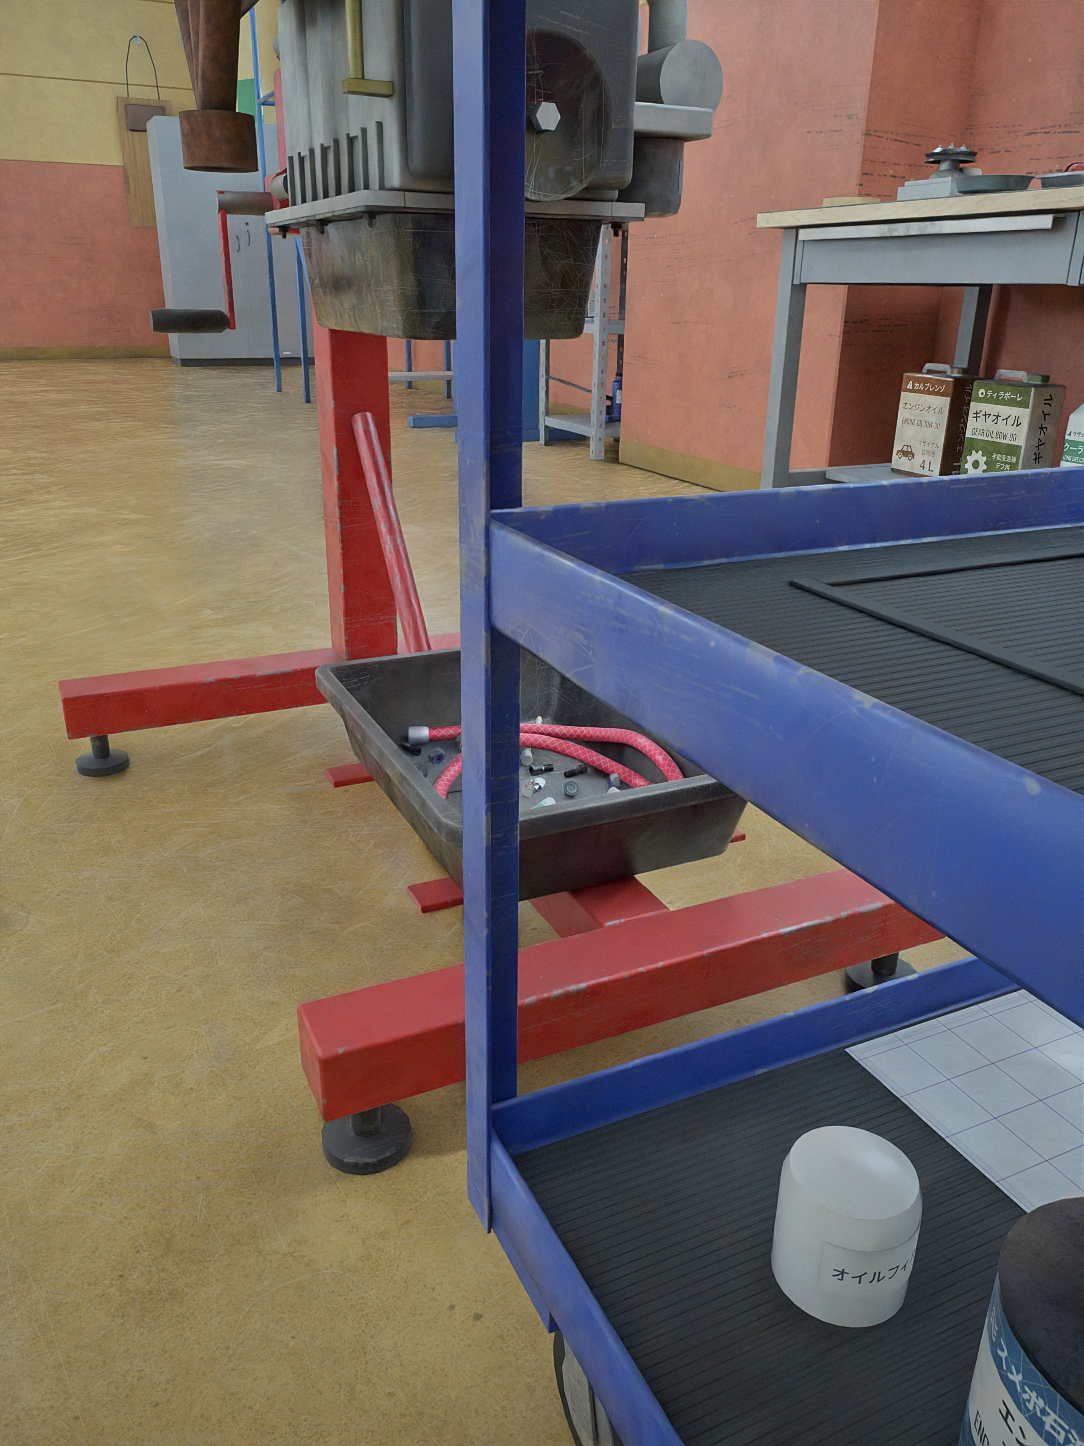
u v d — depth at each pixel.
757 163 3.234
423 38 0.860
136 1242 0.771
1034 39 2.741
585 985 0.859
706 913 0.958
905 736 0.253
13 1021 0.998
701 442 3.706
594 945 0.909
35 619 2.179
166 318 1.378
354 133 0.979
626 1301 0.530
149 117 8.904
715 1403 0.482
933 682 0.378
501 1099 0.612
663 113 1.012
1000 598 0.483
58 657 1.962
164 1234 0.777
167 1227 0.783
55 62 8.601
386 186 0.941
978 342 2.943
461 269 0.441
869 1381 0.493
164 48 8.874
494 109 0.429
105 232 9.138
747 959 0.926
